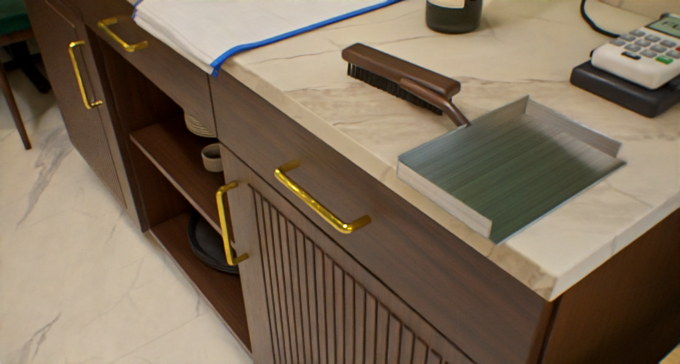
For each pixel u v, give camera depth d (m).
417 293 0.679
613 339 0.702
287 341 1.088
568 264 0.478
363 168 0.629
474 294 0.595
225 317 1.482
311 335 0.983
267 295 1.078
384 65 0.677
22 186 2.109
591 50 0.699
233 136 0.927
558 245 0.495
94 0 1.234
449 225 0.551
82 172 2.166
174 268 1.783
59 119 2.453
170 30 0.850
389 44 0.795
